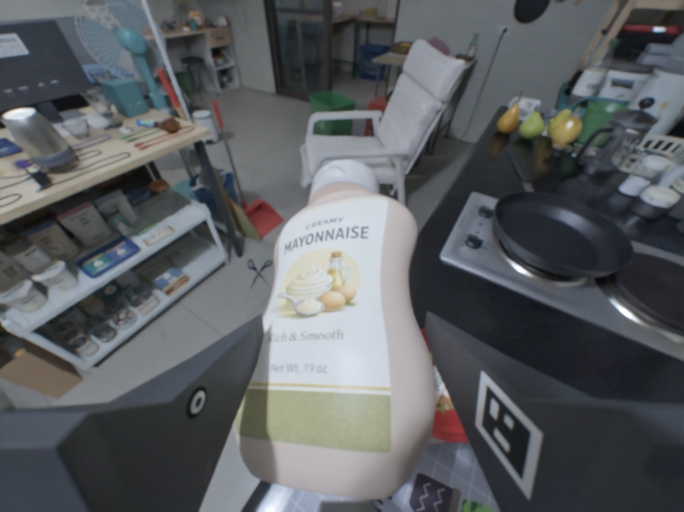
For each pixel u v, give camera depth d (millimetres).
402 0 2509
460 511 290
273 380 109
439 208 673
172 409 67
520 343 426
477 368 82
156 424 62
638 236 607
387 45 4361
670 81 818
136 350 1272
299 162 2551
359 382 97
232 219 1734
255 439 103
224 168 2456
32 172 791
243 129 3070
